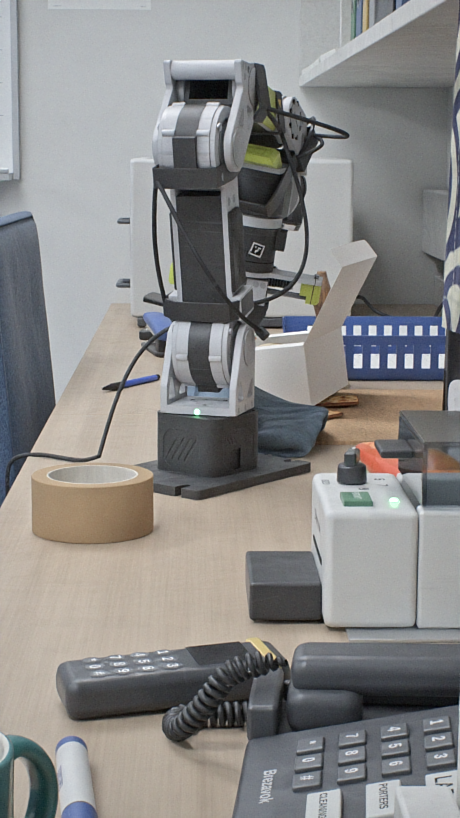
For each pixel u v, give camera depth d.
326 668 0.817
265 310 1.713
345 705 0.814
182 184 1.460
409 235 3.301
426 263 3.311
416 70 2.529
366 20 2.049
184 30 3.224
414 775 0.718
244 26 3.225
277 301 2.841
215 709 0.843
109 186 3.272
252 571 1.105
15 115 3.227
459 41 0.430
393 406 1.976
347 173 2.807
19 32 3.217
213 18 3.221
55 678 0.971
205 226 1.503
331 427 1.825
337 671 0.816
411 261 3.310
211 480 1.505
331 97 3.252
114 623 1.083
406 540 1.053
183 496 1.471
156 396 2.071
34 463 1.629
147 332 2.668
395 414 1.916
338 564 1.055
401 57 2.171
